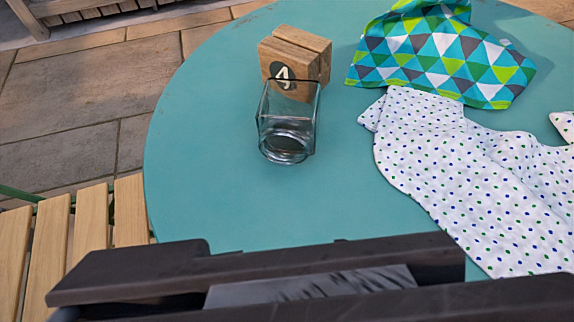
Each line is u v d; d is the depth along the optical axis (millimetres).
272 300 62
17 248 611
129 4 1878
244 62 470
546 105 383
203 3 1995
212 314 57
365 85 421
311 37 390
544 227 286
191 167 366
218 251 307
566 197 306
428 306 53
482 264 279
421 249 67
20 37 1917
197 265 72
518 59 407
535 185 315
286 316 55
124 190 672
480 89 400
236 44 497
